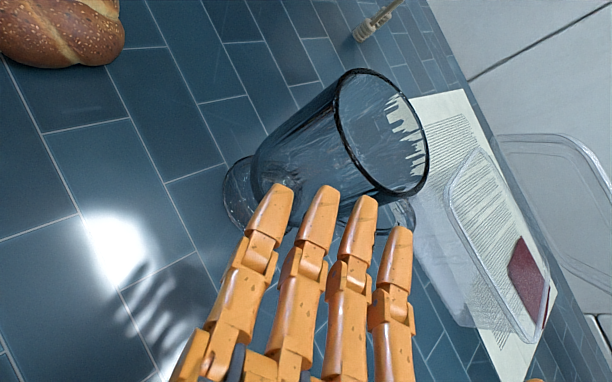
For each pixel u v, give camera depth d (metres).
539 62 0.649
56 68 0.214
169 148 0.243
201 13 0.299
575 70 0.616
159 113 0.247
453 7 0.720
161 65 0.260
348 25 0.445
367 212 0.144
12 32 0.180
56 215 0.191
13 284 0.171
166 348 0.204
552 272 0.616
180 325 0.212
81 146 0.209
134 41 0.252
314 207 0.133
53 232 0.187
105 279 0.195
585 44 0.595
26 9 0.182
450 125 0.541
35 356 0.168
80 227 0.196
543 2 0.616
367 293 0.123
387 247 0.144
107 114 0.224
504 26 0.668
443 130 0.521
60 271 0.184
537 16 0.628
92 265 0.194
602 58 0.586
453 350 0.371
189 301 0.220
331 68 0.393
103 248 0.200
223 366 0.080
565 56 0.619
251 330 0.092
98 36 0.207
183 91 0.264
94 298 0.190
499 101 0.718
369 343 0.301
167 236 0.224
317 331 0.272
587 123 0.629
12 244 0.175
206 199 0.249
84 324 0.183
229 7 0.322
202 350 0.079
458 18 0.720
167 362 0.202
